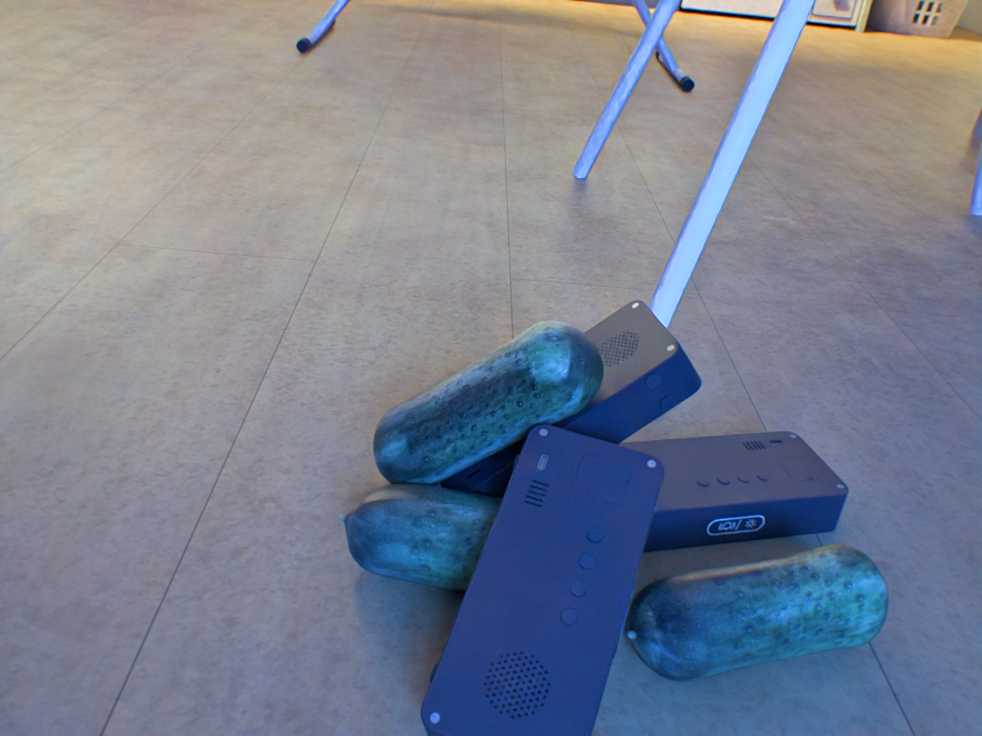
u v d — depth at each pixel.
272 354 0.697
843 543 0.560
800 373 0.759
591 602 0.405
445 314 0.790
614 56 2.072
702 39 2.460
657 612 0.432
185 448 0.579
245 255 0.860
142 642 0.437
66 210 0.915
